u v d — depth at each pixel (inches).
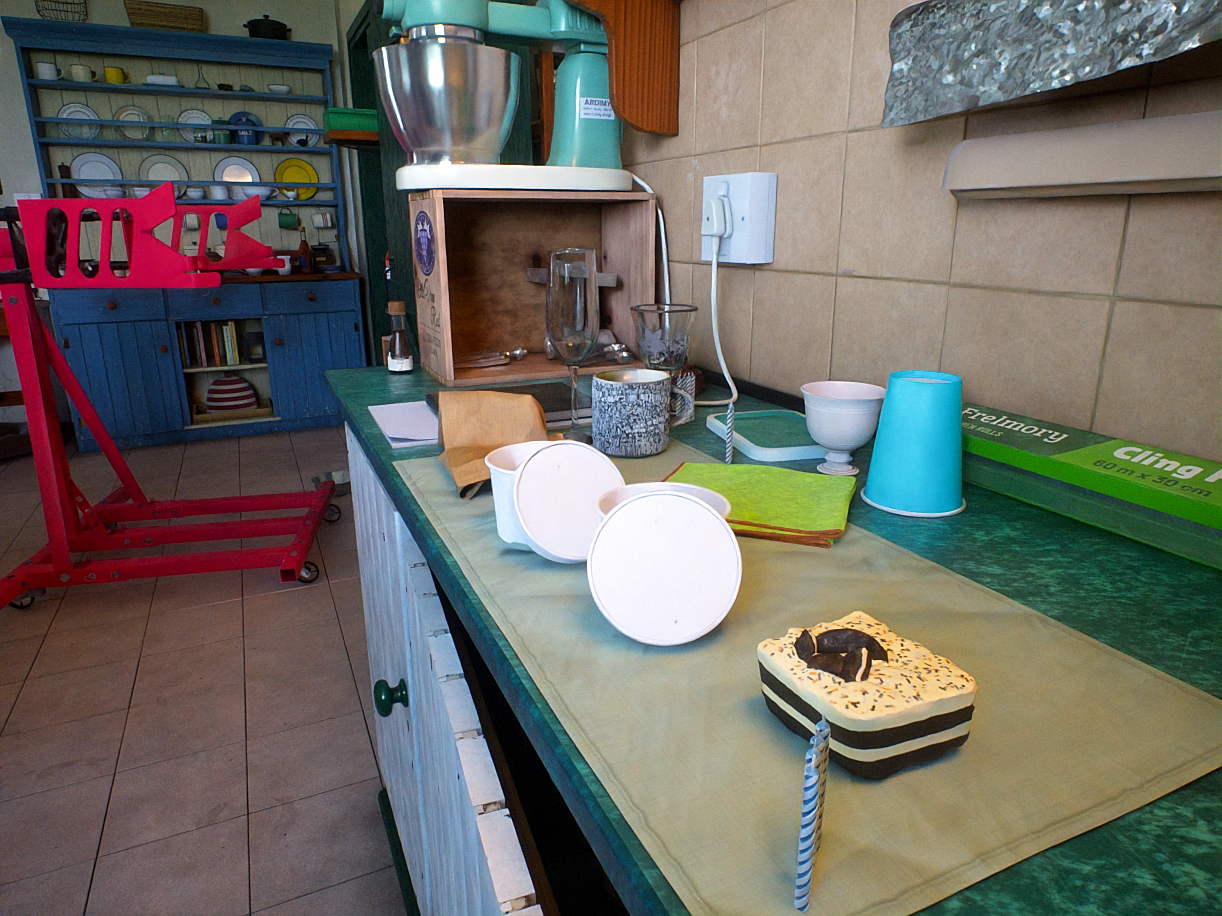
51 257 94.80
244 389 174.73
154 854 57.71
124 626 90.59
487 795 18.85
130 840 59.04
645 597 18.06
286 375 171.97
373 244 170.12
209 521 122.60
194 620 91.89
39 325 97.21
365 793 63.81
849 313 37.35
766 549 23.59
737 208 41.54
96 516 103.89
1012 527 25.34
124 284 81.71
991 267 29.99
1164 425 24.95
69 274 81.77
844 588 21.08
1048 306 28.06
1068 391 27.78
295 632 89.09
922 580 21.54
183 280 81.21
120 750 69.21
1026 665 17.35
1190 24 19.00
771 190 40.96
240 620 91.84
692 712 15.74
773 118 40.72
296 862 56.94
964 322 31.42
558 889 29.71
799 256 40.17
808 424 30.57
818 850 12.14
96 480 142.58
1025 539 24.38
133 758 68.12
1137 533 24.13
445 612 30.47
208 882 55.24
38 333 96.87
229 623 91.16
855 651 14.08
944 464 26.02
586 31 47.17
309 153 179.18
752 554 23.23
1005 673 17.05
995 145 26.37
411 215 50.85
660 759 14.36
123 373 158.57
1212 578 21.66
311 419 177.47
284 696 76.99
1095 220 26.15
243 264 115.75
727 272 46.31
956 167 27.58
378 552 42.25
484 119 44.84
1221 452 23.56
